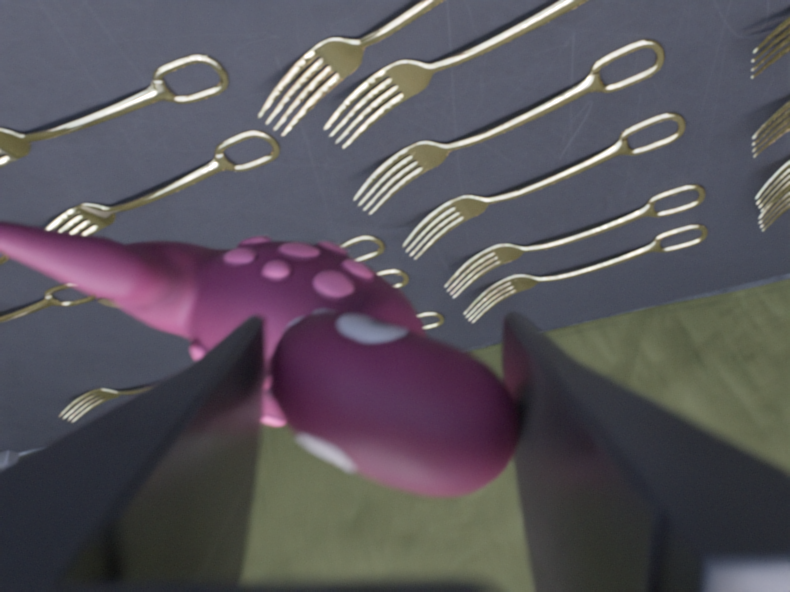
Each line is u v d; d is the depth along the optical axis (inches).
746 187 19.11
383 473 4.45
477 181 18.33
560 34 14.40
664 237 20.83
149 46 14.15
